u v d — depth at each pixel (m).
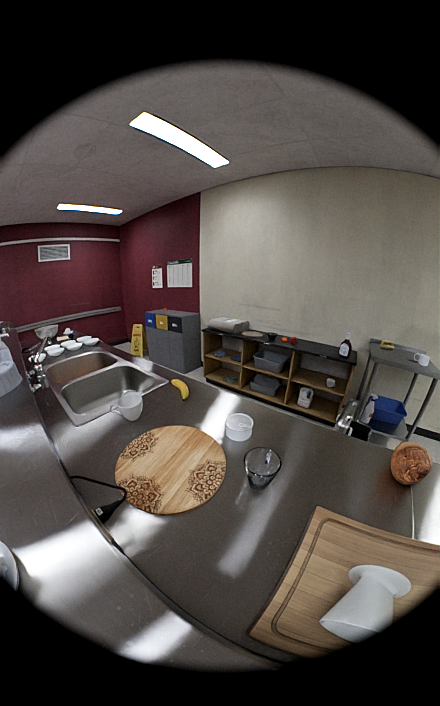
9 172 0.737
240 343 2.752
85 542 0.179
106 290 3.834
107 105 0.545
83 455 0.480
